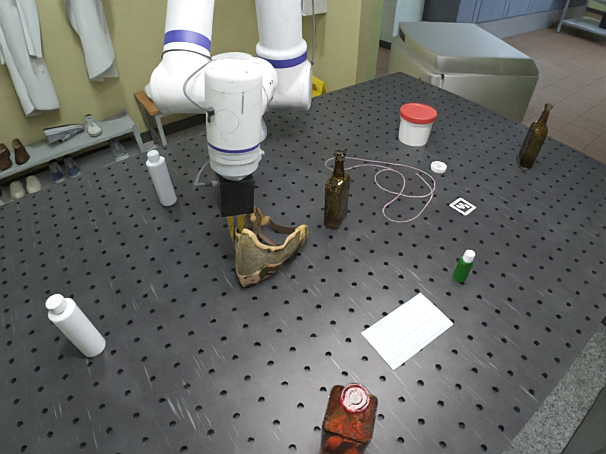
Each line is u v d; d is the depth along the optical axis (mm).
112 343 691
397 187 1061
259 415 592
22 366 645
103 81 2440
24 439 543
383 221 952
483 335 695
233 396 617
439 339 693
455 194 1034
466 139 1271
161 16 2497
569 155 1196
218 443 557
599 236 897
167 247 890
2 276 816
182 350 683
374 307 753
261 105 613
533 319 716
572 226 925
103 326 720
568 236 896
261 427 577
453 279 803
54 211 1000
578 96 3724
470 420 574
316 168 1138
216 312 749
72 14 2097
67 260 858
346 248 881
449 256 856
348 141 1261
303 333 711
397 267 834
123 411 592
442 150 1214
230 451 548
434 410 591
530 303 747
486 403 594
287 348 687
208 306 760
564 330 692
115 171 1147
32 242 905
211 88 557
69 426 567
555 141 1268
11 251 880
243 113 580
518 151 1212
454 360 658
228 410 598
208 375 646
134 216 979
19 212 1000
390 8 4459
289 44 990
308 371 663
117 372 647
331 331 713
